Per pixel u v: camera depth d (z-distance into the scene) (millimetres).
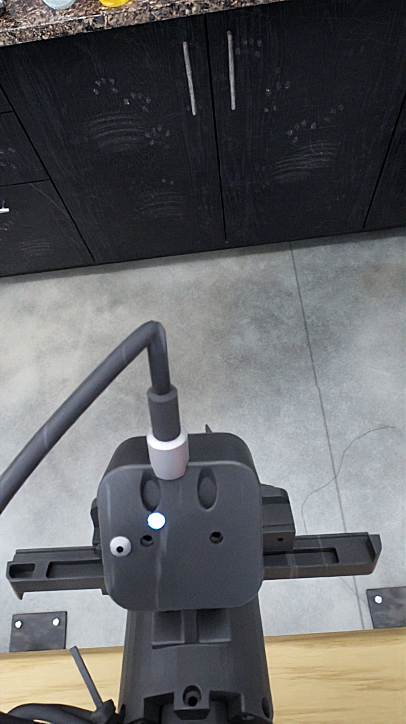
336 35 973
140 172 1275
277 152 1246
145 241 1547
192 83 1006
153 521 127
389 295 1571
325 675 291
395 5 927
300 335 1545
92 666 307
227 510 128
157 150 1212
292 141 1216
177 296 1662
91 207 1385
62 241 1517
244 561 131
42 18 896
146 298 1673
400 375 1451
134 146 1195
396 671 288
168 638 157
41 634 1252
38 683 306
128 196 1355
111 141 1176
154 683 150
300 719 283
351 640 298
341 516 1300
